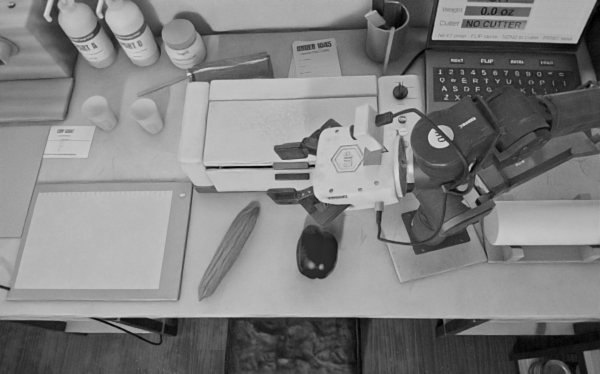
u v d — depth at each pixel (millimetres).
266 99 779
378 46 910
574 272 758
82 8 886
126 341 1499
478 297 753
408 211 809
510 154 468
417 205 812
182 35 920
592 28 900
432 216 666
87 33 906
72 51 992
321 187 524
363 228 813
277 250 807
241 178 771
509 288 755
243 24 1013
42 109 946
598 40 880
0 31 846
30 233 843
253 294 779
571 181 822
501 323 1310
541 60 907
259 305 771
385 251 793
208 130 758
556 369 1218
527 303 744
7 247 845
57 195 871
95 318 1049
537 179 828
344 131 547
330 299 767
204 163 737
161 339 1458
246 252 810
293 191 549
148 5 965
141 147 911
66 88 963
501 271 767
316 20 999
